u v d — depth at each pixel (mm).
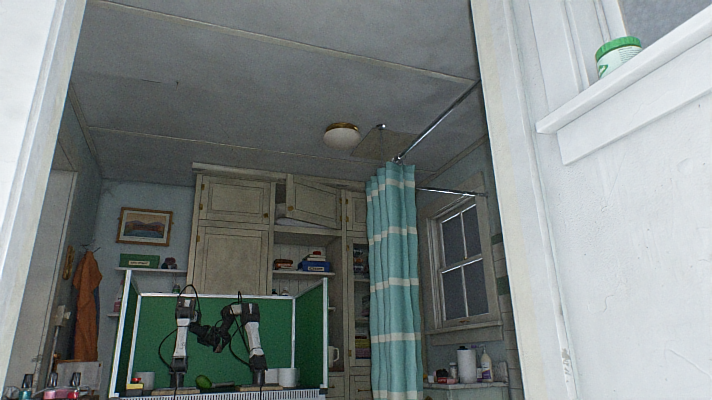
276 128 2974
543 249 874
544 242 879
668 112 690
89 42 2147
